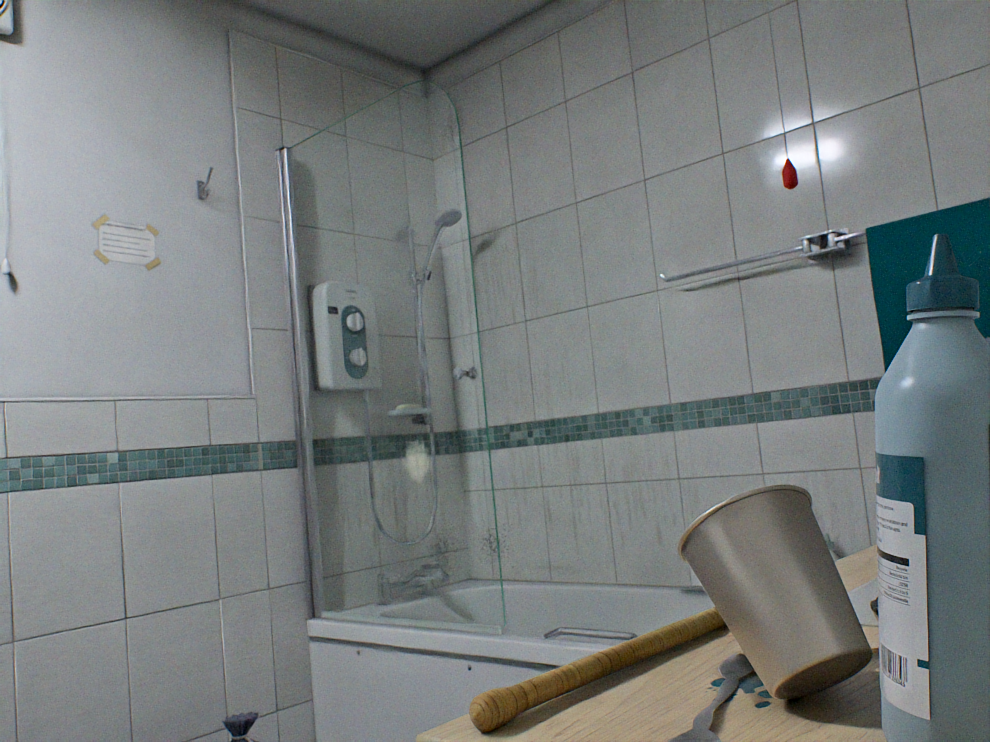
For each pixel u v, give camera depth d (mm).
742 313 2295
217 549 2286
